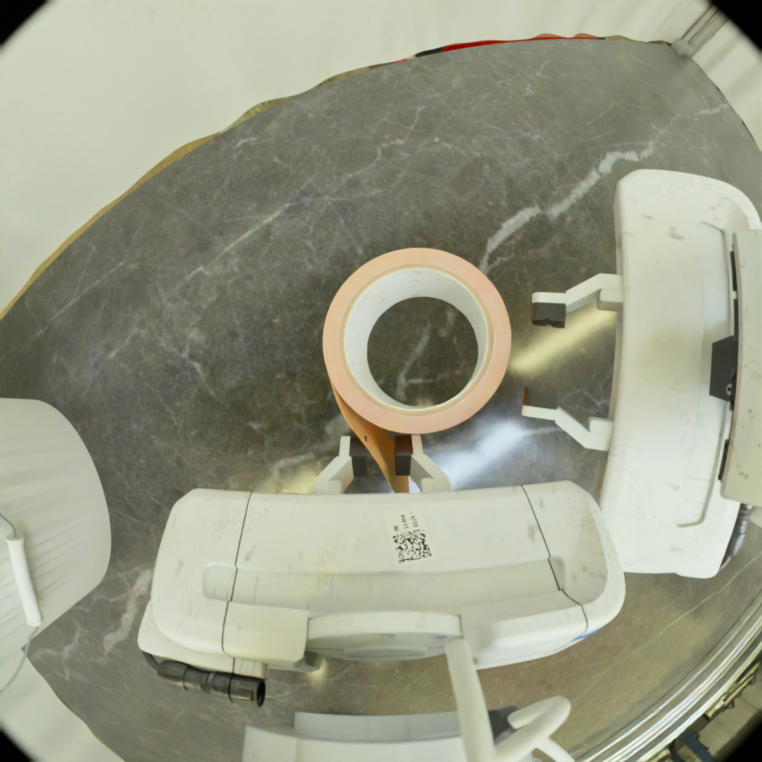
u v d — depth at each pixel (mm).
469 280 172
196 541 123
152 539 301
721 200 93
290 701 302
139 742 285
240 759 294
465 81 327
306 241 314
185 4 143
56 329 300
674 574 325
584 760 302
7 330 295
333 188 317
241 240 312
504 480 317
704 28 260
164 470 304
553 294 153
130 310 305
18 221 222
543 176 327
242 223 312
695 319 109
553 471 319
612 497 129
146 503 302
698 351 109
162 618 94
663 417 118
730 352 88
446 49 813
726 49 265
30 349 297
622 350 131
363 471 184
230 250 311
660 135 341
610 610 87
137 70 183
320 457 311
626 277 128
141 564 299
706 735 808
